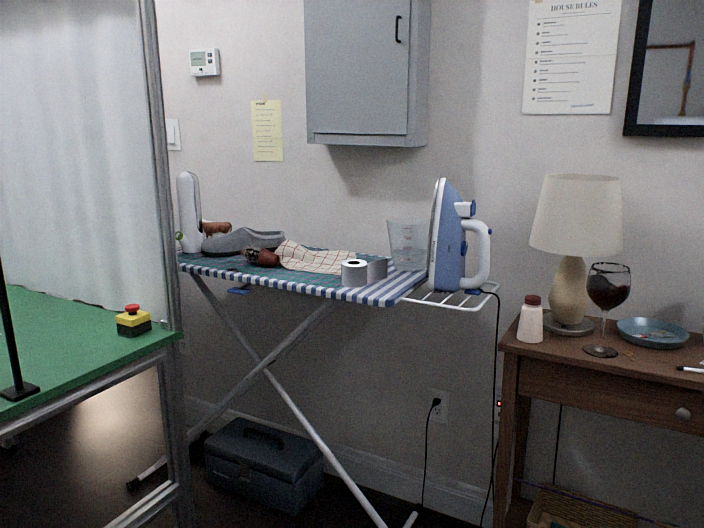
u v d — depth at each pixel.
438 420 1.844
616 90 1.376
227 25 1.871
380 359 1.902
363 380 1.957
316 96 1.664
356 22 1.549
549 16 1.406
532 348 1.311
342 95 1.623
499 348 1.344
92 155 1.657
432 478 1.904
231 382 2.277
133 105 1.524
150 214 1.596
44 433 2.389
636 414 1.245
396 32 1.476
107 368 1.418
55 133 1.734
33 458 2.219
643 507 1.594
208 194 2.092
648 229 1.416
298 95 1.806
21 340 1.556
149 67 1.411
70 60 1.605
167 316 1.606
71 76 1.623
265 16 1.794
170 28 1.988
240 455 1.955
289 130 1.854
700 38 1.264
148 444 2.309
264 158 1.927
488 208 1.599
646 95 1.341
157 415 2.526
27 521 1.882
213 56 1.899
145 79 1.427
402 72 1.521
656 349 1.304
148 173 1.562
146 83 1.430
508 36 1.464
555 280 1.404
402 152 1.683
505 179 1.556
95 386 1.415
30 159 1.828
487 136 1.552
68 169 1.732
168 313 1.601
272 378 1.831
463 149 1.592
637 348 1.310
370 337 1.899
